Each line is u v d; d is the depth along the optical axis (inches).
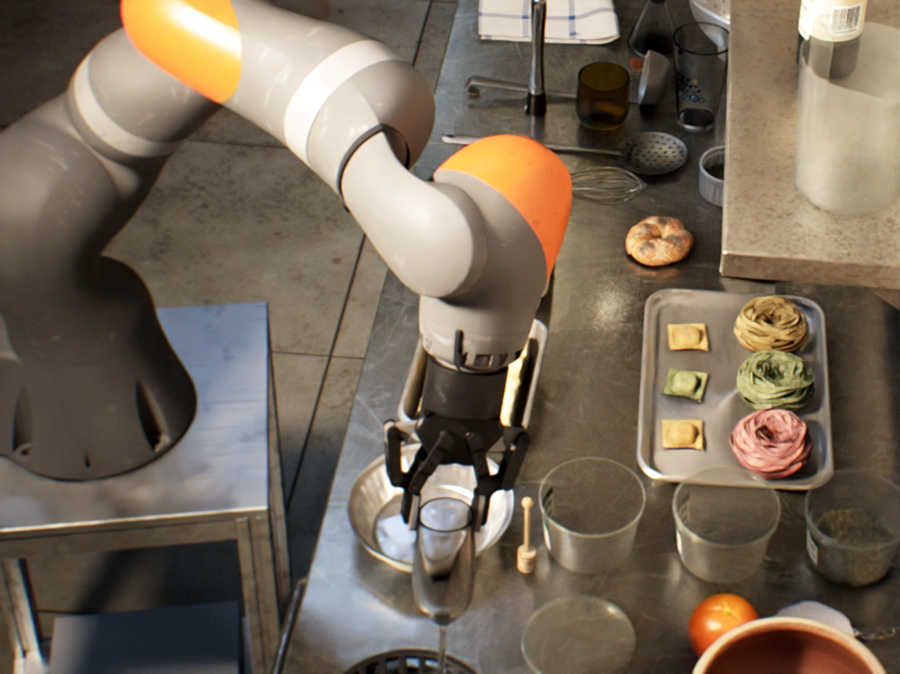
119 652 105.09
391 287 94.66
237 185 156.04
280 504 105.79
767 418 86.53
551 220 63.92
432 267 62.15
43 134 80.13
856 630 78.17
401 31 176.94
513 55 112.72
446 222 61.78
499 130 106.35
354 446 85.51
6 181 78.89
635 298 95.33
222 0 67.85
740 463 86.34
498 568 80.28
